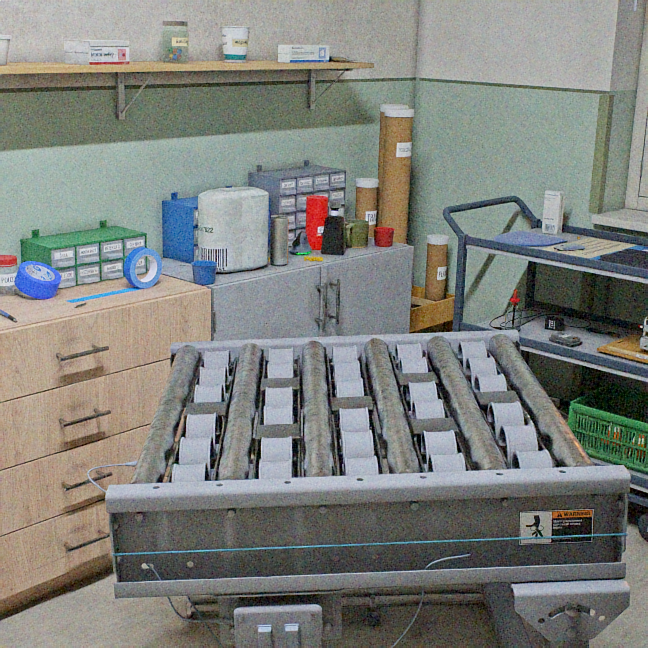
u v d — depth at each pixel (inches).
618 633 112.67
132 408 117.03
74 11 120.36
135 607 114.82
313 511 73.98
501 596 101.51
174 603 115.84
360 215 157.87
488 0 156.12
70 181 124.61
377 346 104.67
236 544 74.51
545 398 89.20
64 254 119.03
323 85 152.52
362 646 108.92
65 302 114.10
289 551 74.76
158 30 129.40
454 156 165.24
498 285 164.04
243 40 131.59
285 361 103.94
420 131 168.79
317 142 154.03
